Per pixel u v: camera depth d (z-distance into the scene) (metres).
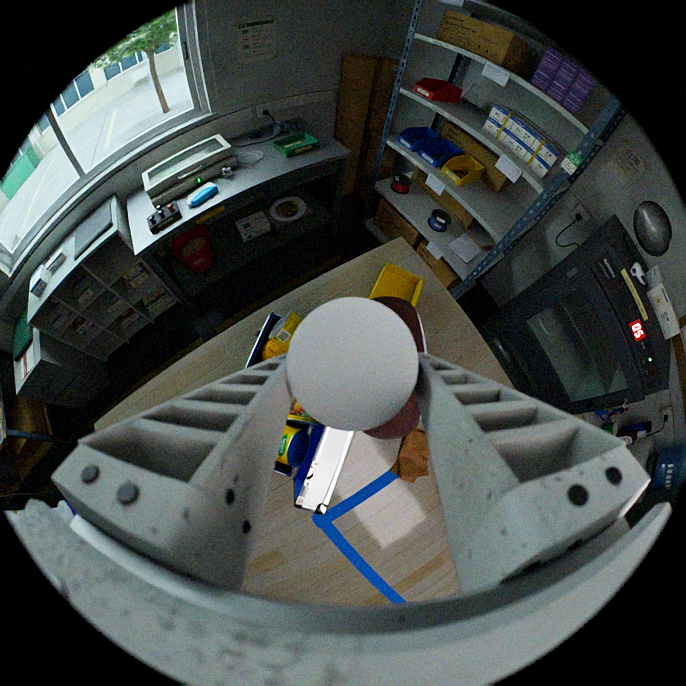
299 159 1.094
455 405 0.055
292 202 1.690
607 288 0.540
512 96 0.649
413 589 0.545
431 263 1.562
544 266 1.187
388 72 0.979
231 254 1.578
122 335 1.445
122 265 1.070
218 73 0.698
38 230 0.637
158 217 0.898
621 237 0.508
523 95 0.593
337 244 1.871
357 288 0.815
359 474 0.657
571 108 0.323
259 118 1.134
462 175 1.059
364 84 1.038
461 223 1.386
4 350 0.720
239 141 1.137
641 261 0.510
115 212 0.862
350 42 0.798
